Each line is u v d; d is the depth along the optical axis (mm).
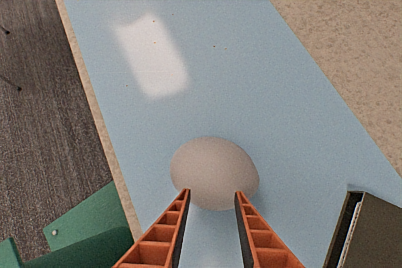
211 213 201
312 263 185
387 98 226
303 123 221
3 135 1067
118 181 216
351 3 263
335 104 225
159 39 262
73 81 1136
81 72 255
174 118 231
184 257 191
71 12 282
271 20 261
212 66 246
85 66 258
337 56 243
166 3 277
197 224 199
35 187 982
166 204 205
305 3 267
